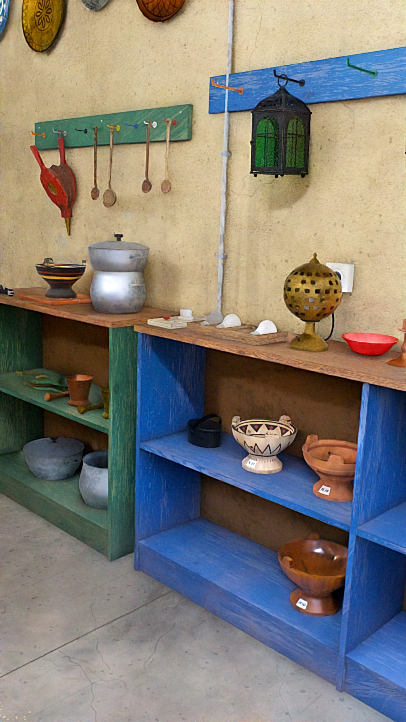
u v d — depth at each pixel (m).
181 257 2.579
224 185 2.351
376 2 1.899
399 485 1.915
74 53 2.878
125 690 1.861
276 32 2.146
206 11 2.337
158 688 1.874
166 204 2.599
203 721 1.758
